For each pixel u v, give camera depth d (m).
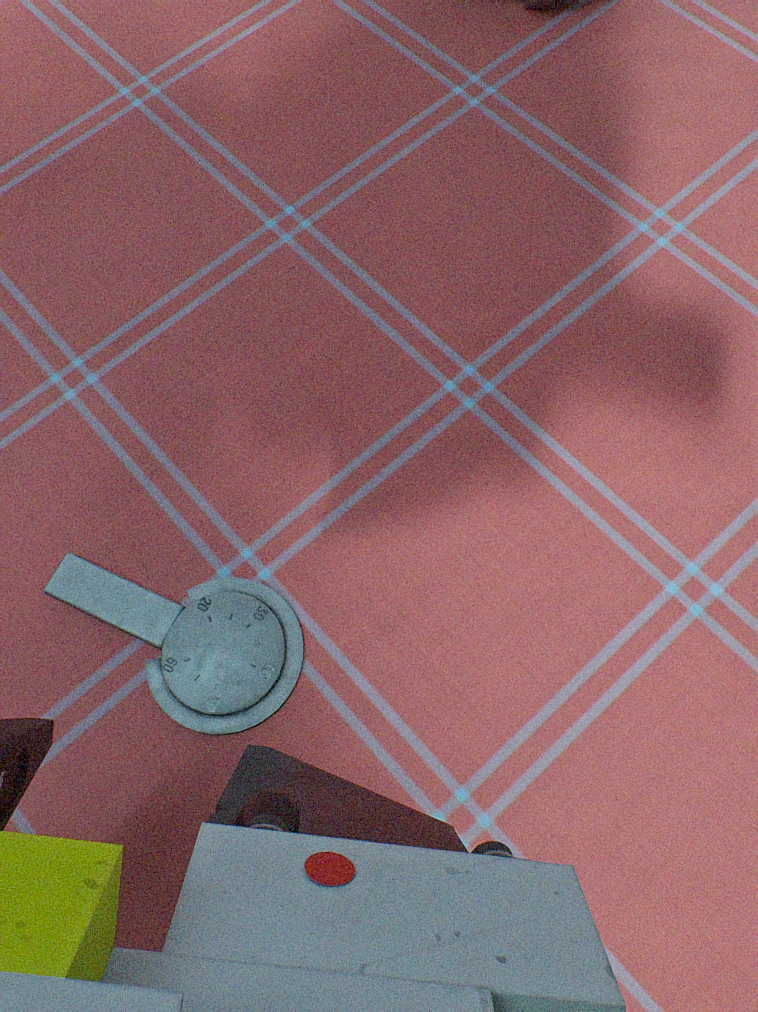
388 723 0.200
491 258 0.251
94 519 0.224
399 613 0.210
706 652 0.203
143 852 0.191
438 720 0.200
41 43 0.297
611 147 0.266
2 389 0.242
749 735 0.195
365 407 0.234
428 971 0.077
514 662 0.204
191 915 0.079
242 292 0.251
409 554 0.216
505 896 0.089
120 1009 0.055
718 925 0.180
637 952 0.179
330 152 0.271
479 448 0.227
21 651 0.211
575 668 0.203
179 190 0.268
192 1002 0.068
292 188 0.266
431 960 0.078
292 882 0.086
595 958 0.082
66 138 0.279
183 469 0.229
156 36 0.296
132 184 0.270
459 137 0.271
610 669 0.202
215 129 0.277
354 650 0.207
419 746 0.198
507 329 0.241
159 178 0.270
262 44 0.292
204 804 0.195
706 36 0.283
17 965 0.057
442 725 0.199
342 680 0.205
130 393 0.239
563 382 0.234
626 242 0.251
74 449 0.233
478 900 0.087
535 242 0.253
